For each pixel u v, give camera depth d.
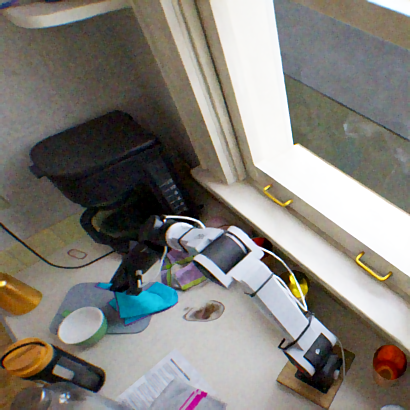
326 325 0.914
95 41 0.819
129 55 0.888
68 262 0.990
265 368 0.838
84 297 0.919
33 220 0.926
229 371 0.830
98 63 0.847
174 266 0.982
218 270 0.576
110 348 0.848
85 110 0.880
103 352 0.842
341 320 0.924
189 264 0.944
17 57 0.733
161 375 0.815
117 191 0.842
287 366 0.829
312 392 0.796
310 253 0.803
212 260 0.576
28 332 0.862
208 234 0.615
